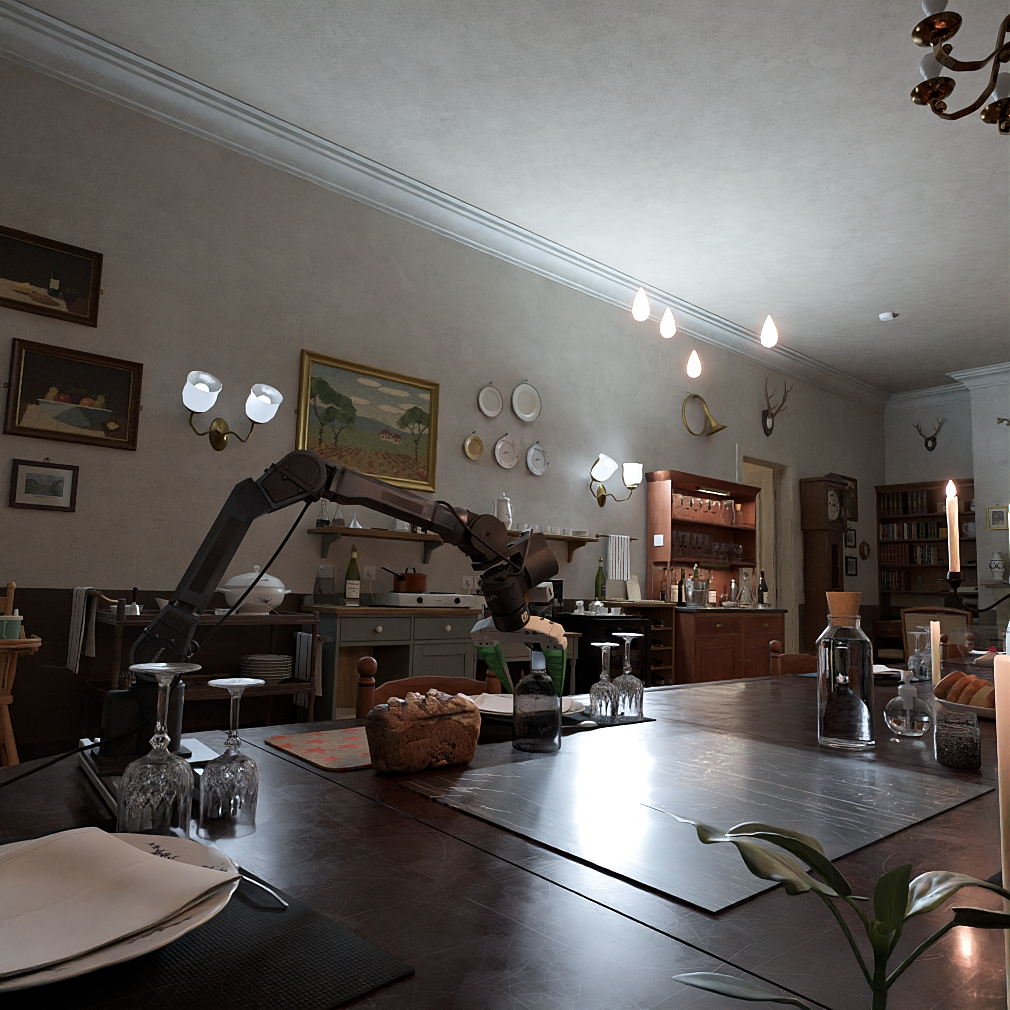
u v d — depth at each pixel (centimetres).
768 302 598.2
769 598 725.9
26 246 317.6
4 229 311.7
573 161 410.3
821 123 371.0
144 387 345.7
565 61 333.0
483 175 426.9
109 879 57.0
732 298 592.4
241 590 332.7
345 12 308.3
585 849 72.9
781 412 721.9
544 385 514.9
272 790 91.1
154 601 342.8
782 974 50.3
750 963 51.7
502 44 323.8
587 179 427.7
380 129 386.7
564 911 59.2
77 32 322.8
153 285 351.0
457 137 391.6
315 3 304.0
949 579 180.9
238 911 56.9
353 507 412.6
